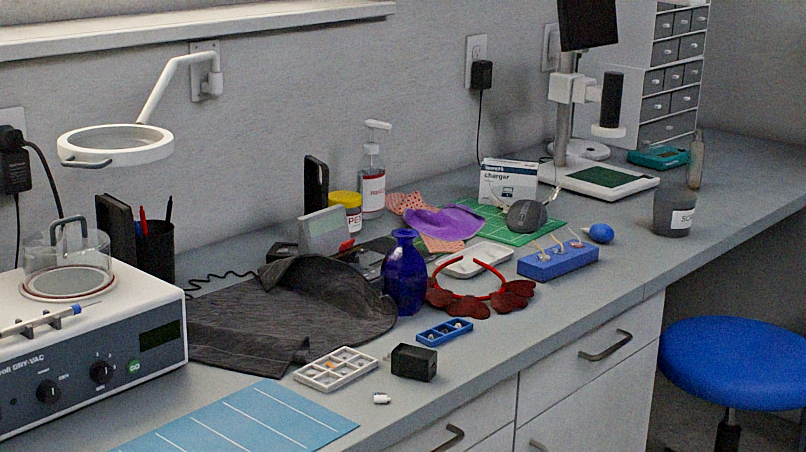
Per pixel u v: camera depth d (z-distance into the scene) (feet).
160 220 5.160
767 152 8.043
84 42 4.734
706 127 8.802
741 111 8.589
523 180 6.409
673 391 9.319
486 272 5.430
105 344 3.908
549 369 5.059
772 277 8.667
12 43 4.473
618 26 7.828
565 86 6.931
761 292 8.769
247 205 5.887
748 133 8.593
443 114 7.081
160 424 3.853
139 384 4.145
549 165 7.225
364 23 6.249
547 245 5.856
